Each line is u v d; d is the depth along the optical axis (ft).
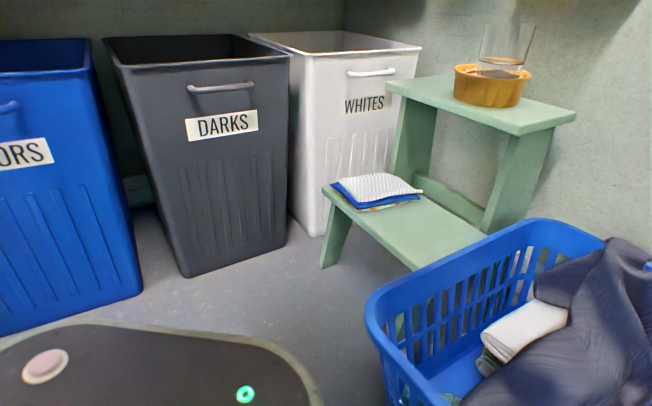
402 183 3.002
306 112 3.037
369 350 2.633
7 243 2.327
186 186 2.740
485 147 3.147
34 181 2.228
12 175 2.156
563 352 1.997
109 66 3.488
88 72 2.227
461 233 2.525
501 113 2.228
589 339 2.096
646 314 2.130
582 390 1.889
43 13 3.082
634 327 2.067
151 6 3.439
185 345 1.652
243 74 2.559
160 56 3.447
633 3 2.064
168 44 3.440
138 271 2.944
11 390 1.449
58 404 1.407
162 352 1.618
